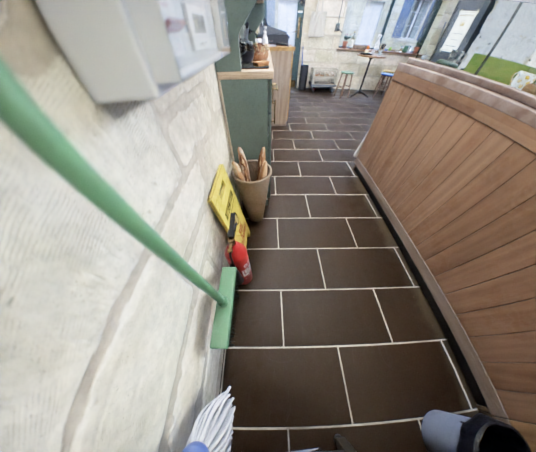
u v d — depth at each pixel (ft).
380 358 2.557
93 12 0.434
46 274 0.506
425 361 2.508
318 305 3.073
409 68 3.218
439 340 2.683
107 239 0.739
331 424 2.105
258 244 3.907
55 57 0.495
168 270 1.237
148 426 0.927
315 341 2.720
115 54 0.527
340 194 5.013
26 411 0.401
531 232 1.660
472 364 2.195
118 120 0.782
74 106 0.576
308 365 2.521
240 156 3.165
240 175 3.010
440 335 2.725
